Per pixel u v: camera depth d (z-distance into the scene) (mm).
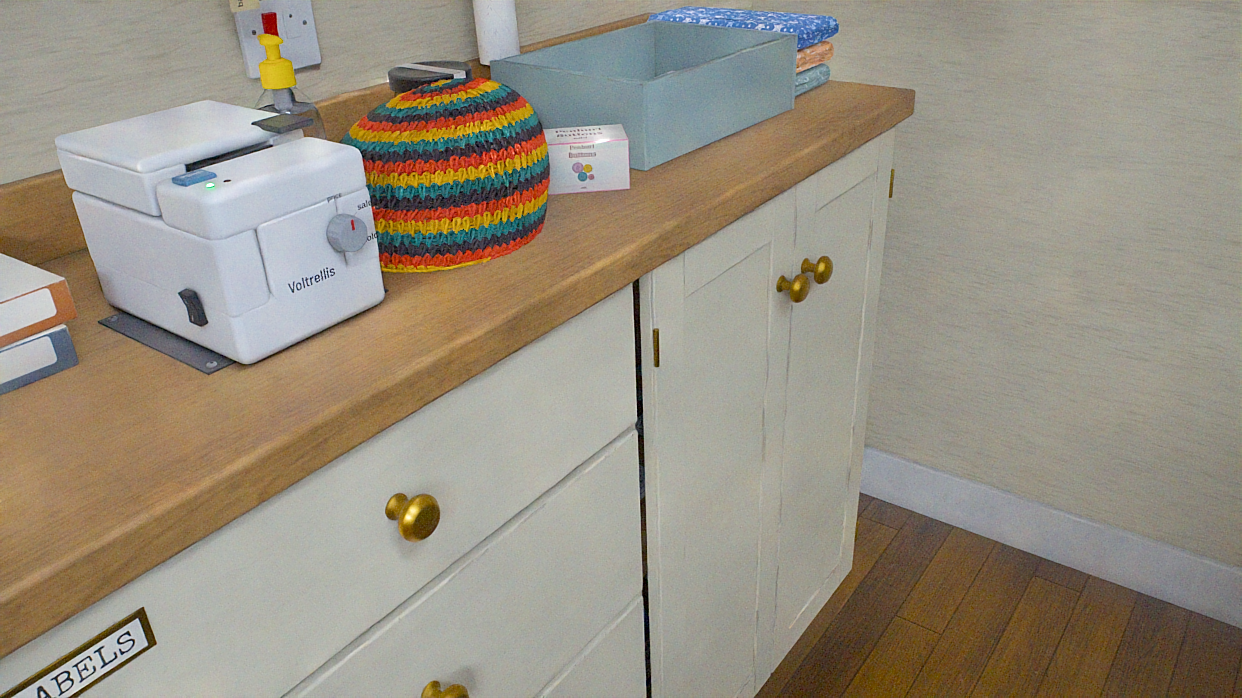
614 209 888
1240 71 1302
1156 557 1634
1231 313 1428
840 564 1553
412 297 732
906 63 1570
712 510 1110
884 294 1764
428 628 736
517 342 715
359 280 691
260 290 626
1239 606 1582
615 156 920
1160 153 1400
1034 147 1502
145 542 506
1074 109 1445
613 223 856
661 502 994
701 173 973
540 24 1270
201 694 576
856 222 1243
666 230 845
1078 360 1595
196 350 662
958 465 1815
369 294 702
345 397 602
